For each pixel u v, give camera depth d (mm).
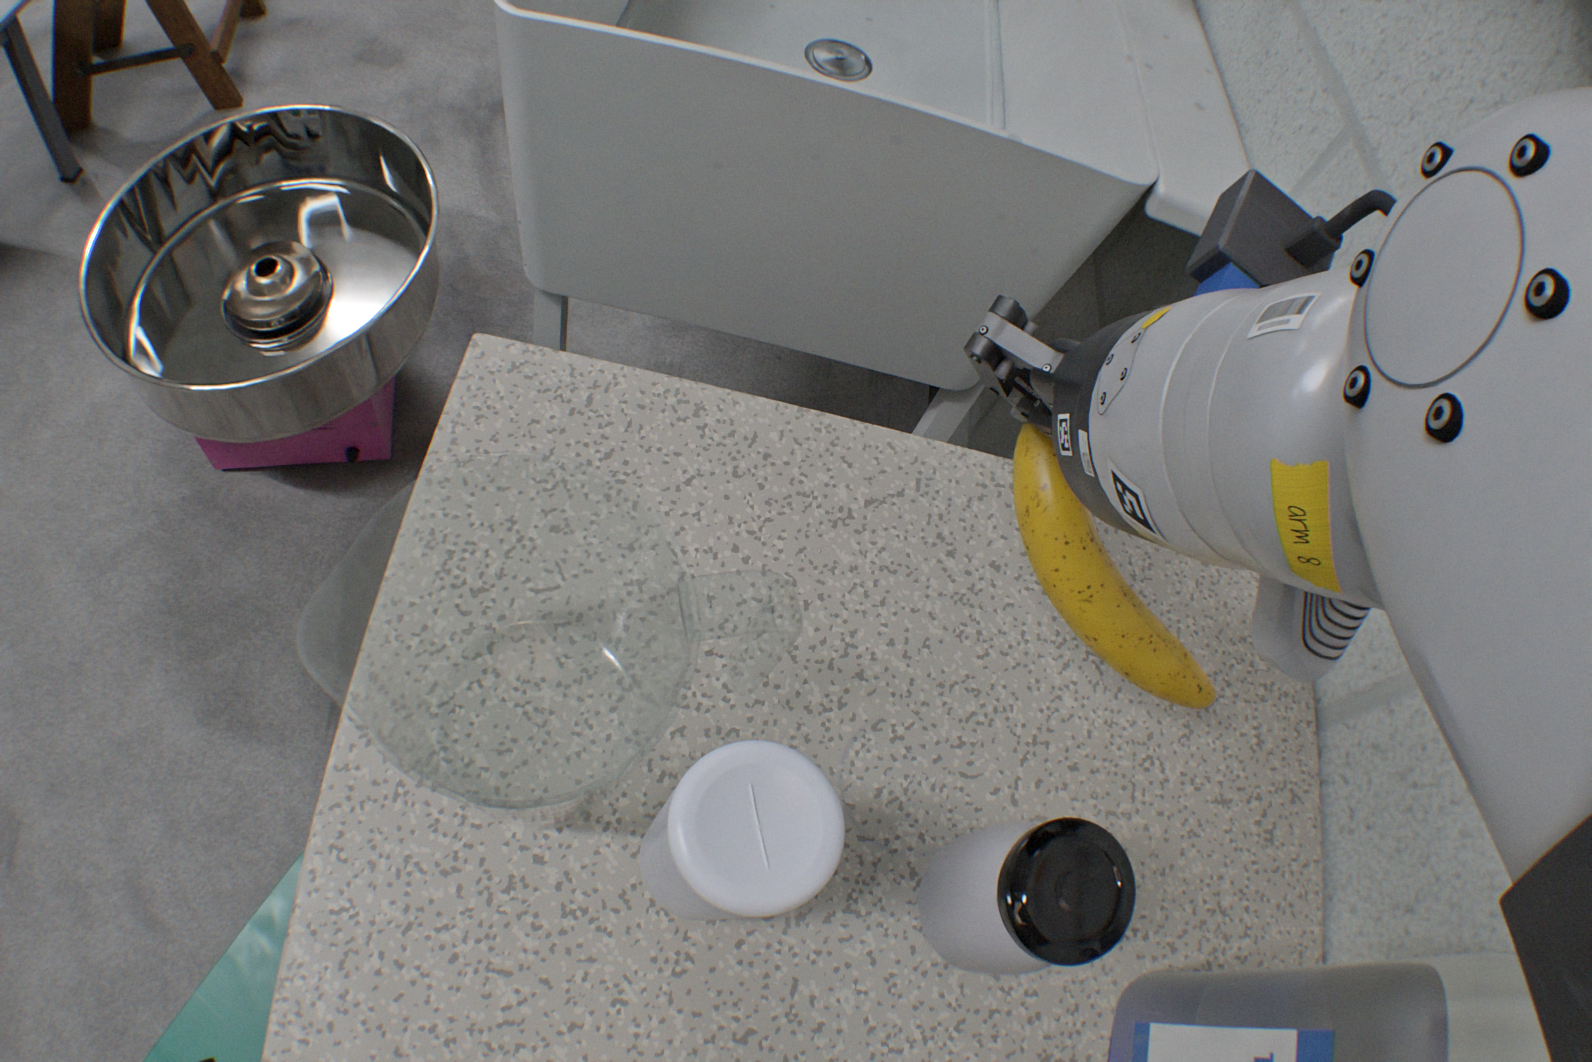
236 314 1068
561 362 487
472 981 339
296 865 1028
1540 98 71
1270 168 671
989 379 350
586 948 358
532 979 346
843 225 727
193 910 967
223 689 1113
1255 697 496
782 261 779
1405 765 420
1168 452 195
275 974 955
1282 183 651
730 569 456
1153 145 662
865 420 1579
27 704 1006
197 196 1138
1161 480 203
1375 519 87
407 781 371
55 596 1087
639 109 636
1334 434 141
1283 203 270
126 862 964
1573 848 51
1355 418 92
